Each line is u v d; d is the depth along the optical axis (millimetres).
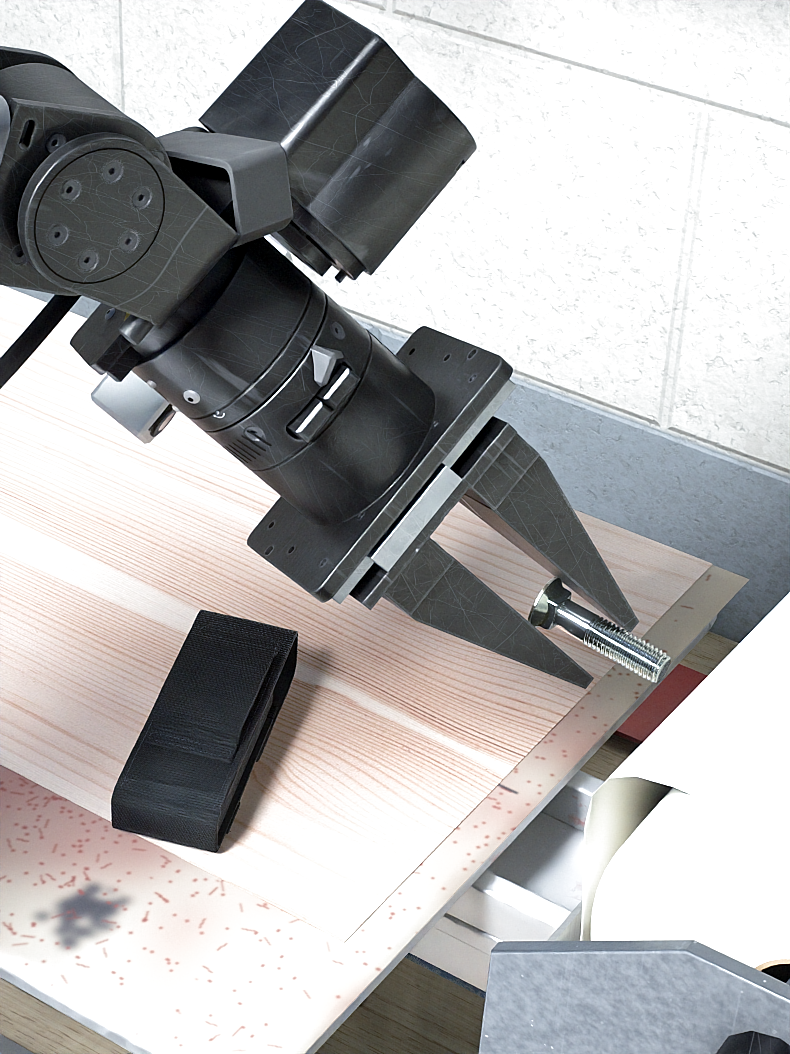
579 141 1229
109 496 1103
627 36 1181
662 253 1233
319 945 855
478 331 1334
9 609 1023
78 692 975
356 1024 1055
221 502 1103
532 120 1241
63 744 946
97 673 986
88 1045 1037
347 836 906
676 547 1325
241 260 703
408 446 736
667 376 1270
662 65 1177
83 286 652
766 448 1254
